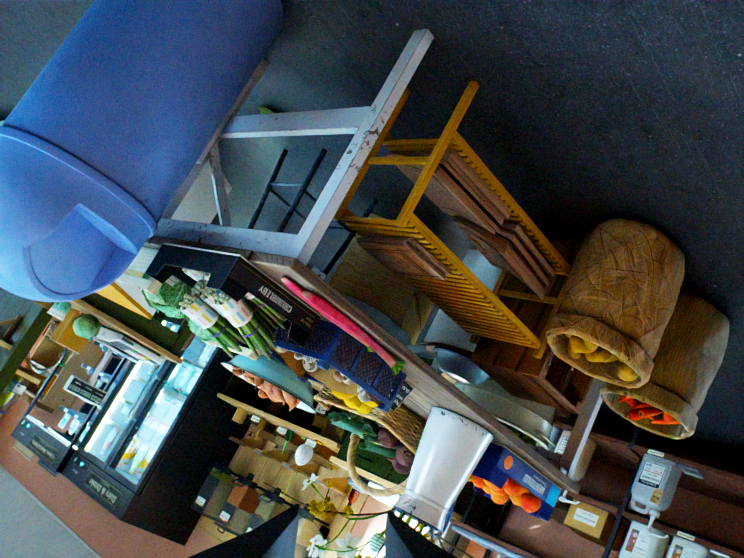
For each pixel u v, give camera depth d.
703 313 2.584
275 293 1.934
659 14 1.604
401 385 2.210
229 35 2.084
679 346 2.523
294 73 2.569
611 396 2.704
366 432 3.019
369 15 2.082
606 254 2.316
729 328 2.755
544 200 2.548
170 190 2.082
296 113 2.207
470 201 2.193
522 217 2.334
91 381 4.624
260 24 2.168
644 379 2.300
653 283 2.280
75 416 7.890
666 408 2.470
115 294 3.493
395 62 2.227
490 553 4.835
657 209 2.276
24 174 1.834
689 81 1.738
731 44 1.586
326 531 5.694
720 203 2.101
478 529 4.547
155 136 1.971
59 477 8.377
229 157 3.591
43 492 8.411
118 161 1.913
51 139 1.863
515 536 4.794
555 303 2.529
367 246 2.217
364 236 2.273
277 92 2.755
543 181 2.440
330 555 5.556
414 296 3.218
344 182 1.878
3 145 1.880
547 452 2.796
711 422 3.761
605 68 1.830
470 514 4.728
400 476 4.903
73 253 1.989
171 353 4.497
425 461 2.368
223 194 2.493
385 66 2.271
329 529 5.687
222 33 2.067
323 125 2.075
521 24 1.830
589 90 1.931
